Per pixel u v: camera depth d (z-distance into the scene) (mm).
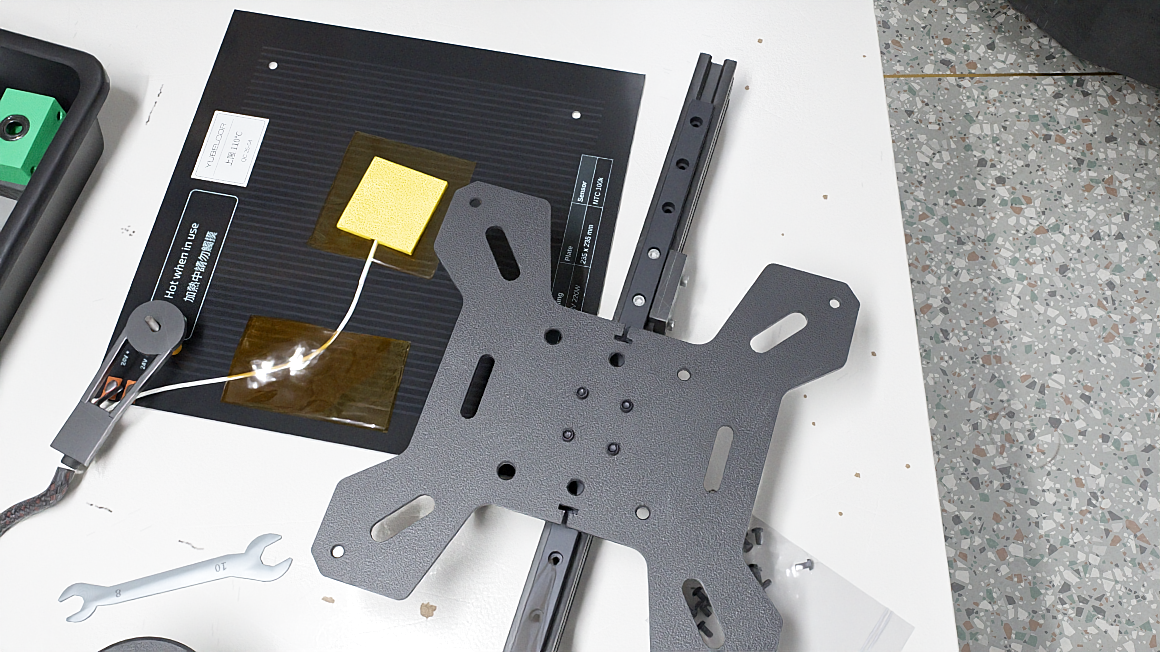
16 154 570
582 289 583
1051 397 1364
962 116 1513
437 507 480
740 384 500
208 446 555
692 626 461
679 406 497
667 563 471
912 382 566
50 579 531
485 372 566
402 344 572
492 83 630
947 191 1470
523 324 512
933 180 1477
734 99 629
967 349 1388
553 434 492
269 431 556
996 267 1429
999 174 1480
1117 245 1440
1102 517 1309
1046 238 1444
